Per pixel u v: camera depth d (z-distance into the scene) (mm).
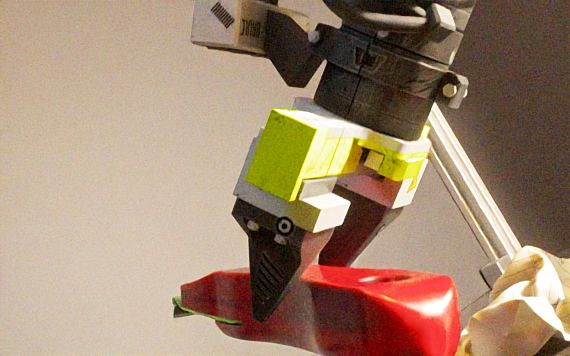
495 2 1049
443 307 383
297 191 375
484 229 1107
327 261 509
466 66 1094
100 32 885
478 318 525
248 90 978
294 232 387
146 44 915
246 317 481
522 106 1060
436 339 377
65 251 752
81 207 781
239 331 489
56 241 751
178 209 845
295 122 368
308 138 366
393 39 418
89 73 853
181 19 963
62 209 769
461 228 1100
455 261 1064
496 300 548
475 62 1085
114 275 771
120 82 872
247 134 946
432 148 1118
